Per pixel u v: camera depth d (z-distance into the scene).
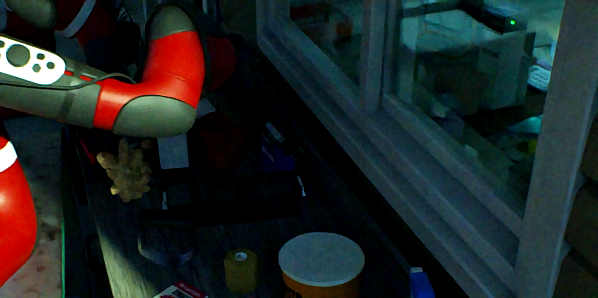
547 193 1.132
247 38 2.573
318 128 2.048
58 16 1.594
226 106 1.205
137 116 1.048
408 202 1.547
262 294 1.595
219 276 1.652
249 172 1.993
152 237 1.787
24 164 2.201
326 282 1.408
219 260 1.698
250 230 1.782
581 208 1.081
